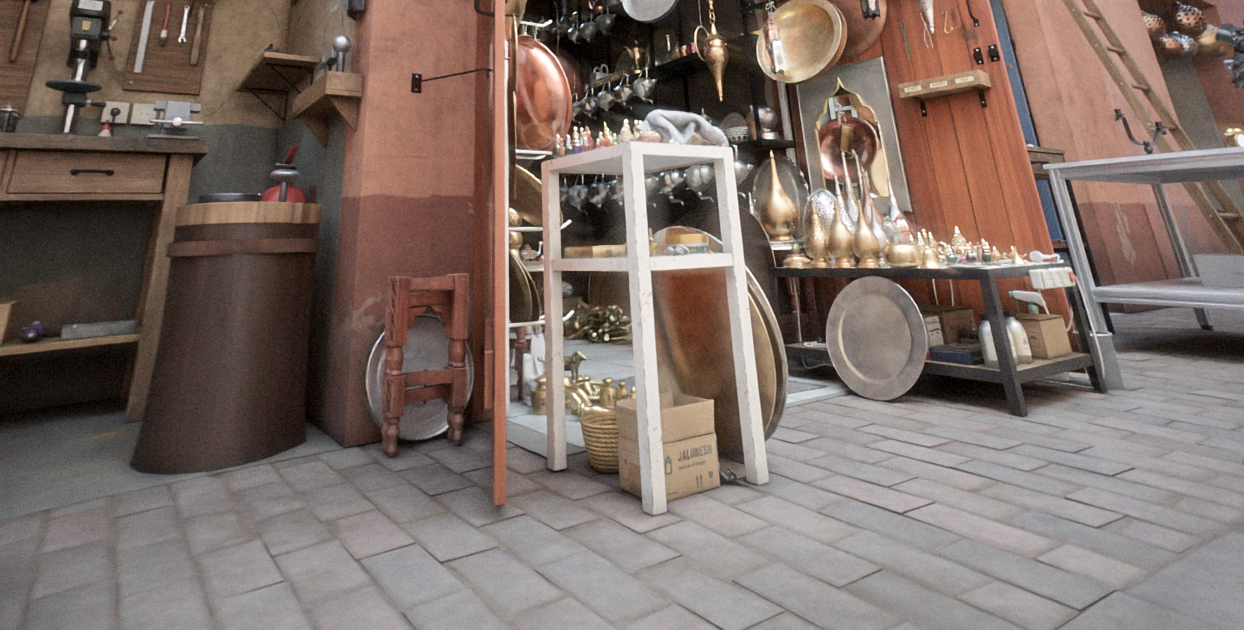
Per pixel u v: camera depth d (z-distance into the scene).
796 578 1.006
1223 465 1.486
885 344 2.120
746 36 3.228
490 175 2.197
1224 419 1.836
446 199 2.100
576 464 1.553
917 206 2.736
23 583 1.126
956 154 2.672
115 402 2.489
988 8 2.696
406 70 2.156
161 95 2.950
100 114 2.814
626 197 1.443
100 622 0.985
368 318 1.880
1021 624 0.898
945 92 2.690
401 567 1.082
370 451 1.726
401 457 1.656
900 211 2.698
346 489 1.449
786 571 1.027
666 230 1.775
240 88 3.017
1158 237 4.614
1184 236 4.828
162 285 2.300
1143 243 4.501
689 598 0.960
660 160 1.643
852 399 2.094
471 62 2.286
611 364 2.850
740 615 0.913
